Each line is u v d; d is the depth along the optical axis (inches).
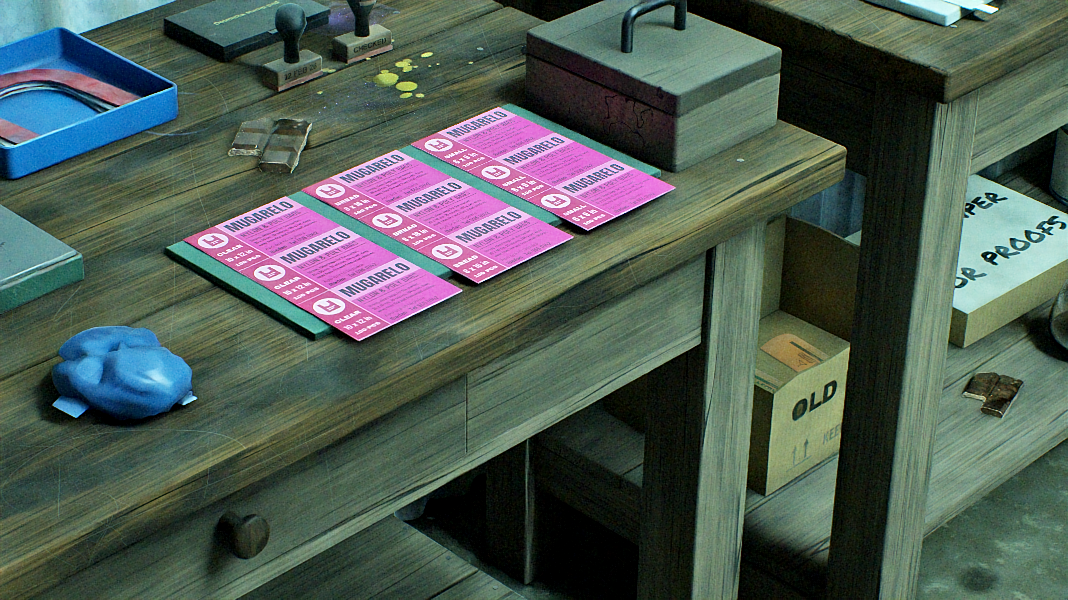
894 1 78.60
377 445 64.41
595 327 70.13
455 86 76.61
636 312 71.41
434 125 74.03
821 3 79.27
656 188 69.85
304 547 64.03
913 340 82.74
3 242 64.84
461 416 66.70
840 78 80.87
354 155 72.10
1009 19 78.35
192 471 57.00
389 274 65.06
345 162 71.68
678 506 78.59
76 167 71.20
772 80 73.22
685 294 73.00
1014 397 103.71
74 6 83.95
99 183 70.23
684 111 70.41
